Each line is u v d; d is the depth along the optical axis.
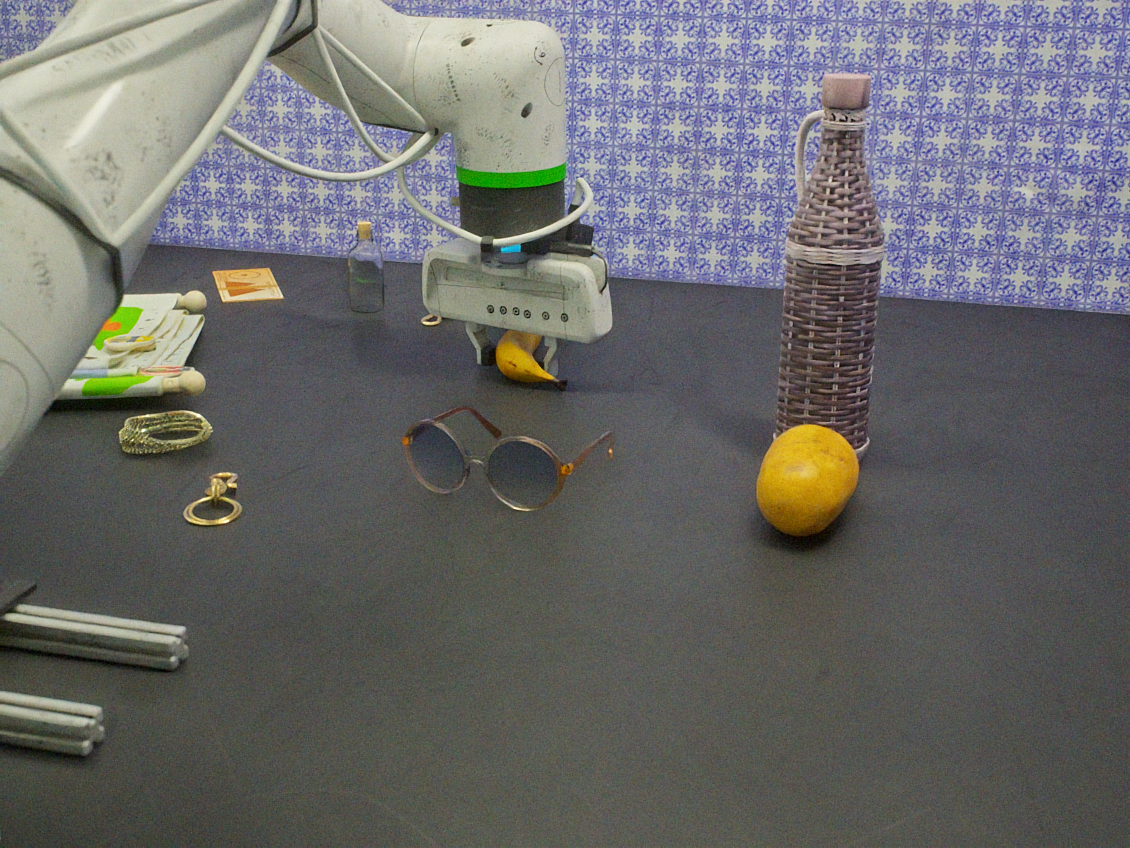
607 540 1.041
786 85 1.666
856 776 0.759
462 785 0.747
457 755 0.774
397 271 1.809
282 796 0.736
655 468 1.177
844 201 1.114
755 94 1.679
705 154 1.716
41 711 0.773
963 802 0.738
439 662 0.869
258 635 0.899
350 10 1.210
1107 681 0.857
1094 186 1.619
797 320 1.150
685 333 1.557
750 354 1.486
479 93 1.261
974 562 1.013
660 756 0.775
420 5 1.743
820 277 1.128
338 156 1.834
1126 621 0.930
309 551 1.017
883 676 0.859
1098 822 0.723
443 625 0.914
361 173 1.167
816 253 1.122
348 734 0.792
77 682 0.842
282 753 0.773
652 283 1.766
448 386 1.374
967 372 1.436
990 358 1.482
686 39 1.678
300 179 1.857
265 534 1.044
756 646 0.893
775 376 1.416
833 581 0.981
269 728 0.797
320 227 1.873
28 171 0.687
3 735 0.776
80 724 0.761
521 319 1.362
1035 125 1.613
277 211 1.880
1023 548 1.036
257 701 0.824
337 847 0.697
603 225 1.777
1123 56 1.567
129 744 0.780
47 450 1.200
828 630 0.914
